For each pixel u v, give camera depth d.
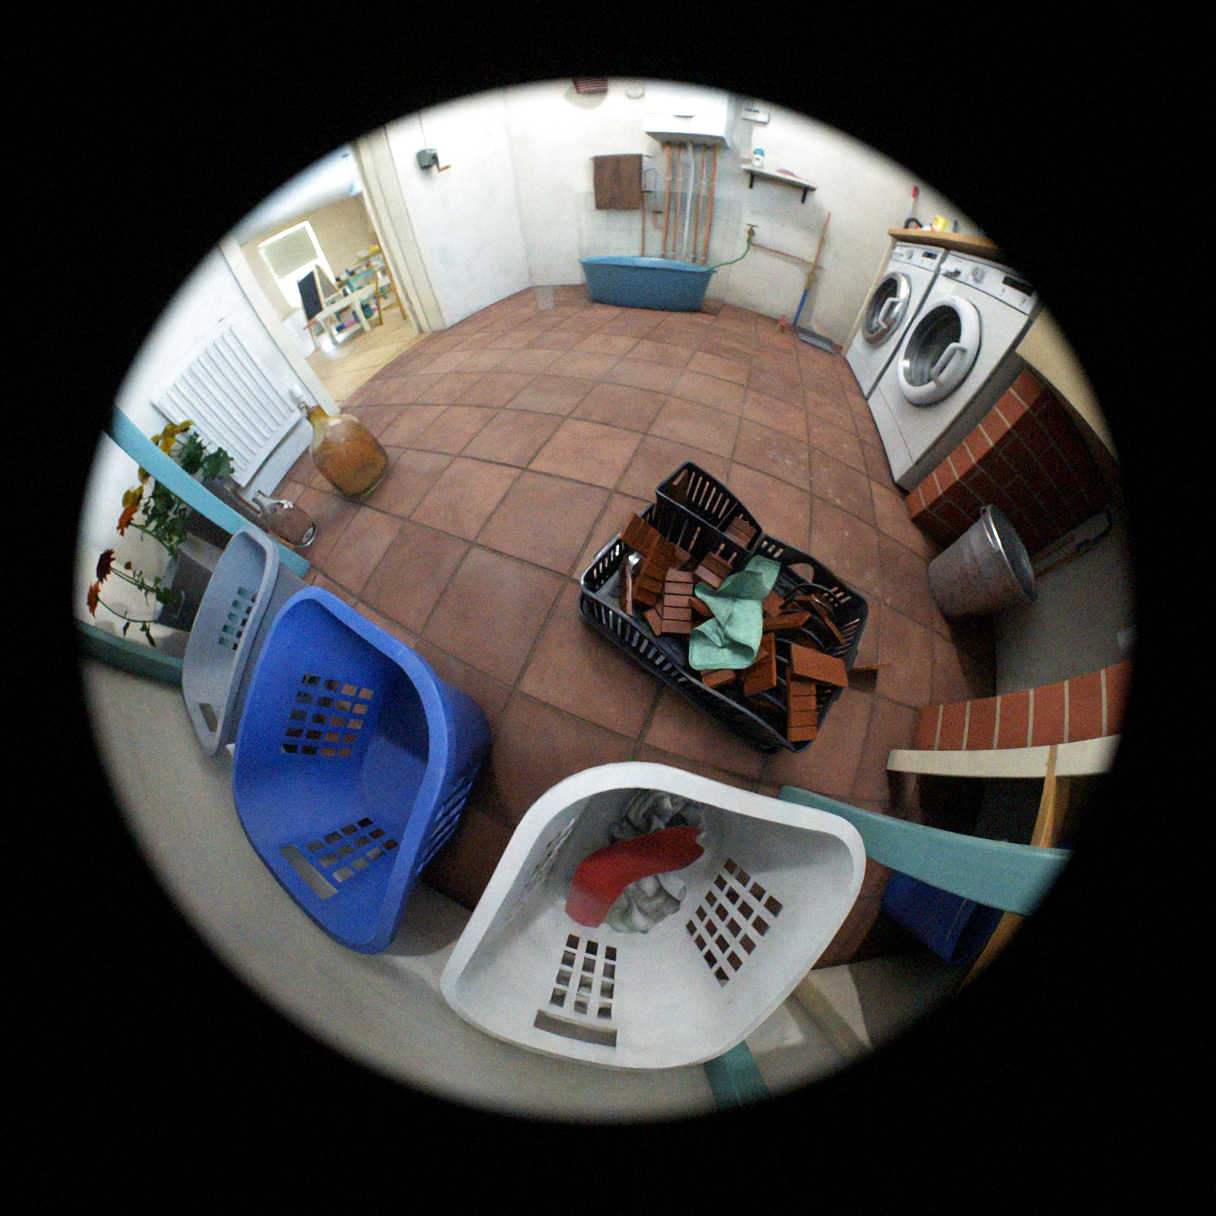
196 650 0.264
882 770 0.402
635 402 0.762
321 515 0.669
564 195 0.738
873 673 0.477
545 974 0.200
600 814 0.414
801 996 0.157
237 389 0.368
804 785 0.413
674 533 0.529
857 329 0.858
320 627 0.317
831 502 0.631
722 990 0.148
